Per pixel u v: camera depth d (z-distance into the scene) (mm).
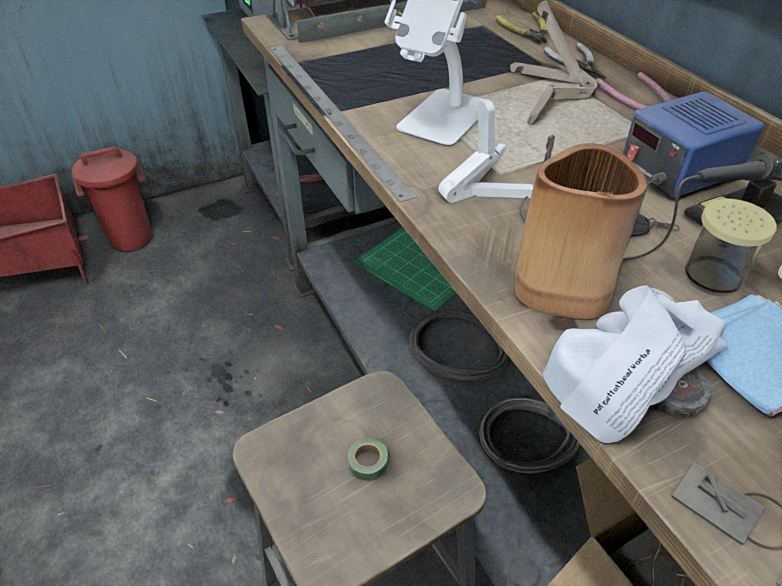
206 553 1389
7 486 1502
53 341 1829
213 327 1872
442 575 1358
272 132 1728
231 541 1409
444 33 926
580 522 1266
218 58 2115
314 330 1866
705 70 1131
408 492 930
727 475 618
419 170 998
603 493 1042
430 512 908
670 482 612
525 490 1315
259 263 2078
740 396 686
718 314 764
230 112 2253
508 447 1389
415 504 916
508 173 993
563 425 1416
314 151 1303
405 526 893
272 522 896
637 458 631
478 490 933
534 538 1242
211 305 1938
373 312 1682
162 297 1961
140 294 1970
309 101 1166
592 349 648
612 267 715
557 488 1319
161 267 2061
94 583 1342
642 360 610
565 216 675
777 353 713
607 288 738
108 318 1896
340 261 1829
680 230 893
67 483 1508
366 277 1781
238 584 1342
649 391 601
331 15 1338
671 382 644
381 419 1021
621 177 709
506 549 1226
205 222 2233
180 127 2204
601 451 643
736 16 1047
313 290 1980
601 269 712
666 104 959
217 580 1348
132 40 1962
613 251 696
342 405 1040
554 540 1239
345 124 1097
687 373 684
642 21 1222
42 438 1597
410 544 874
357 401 1046
